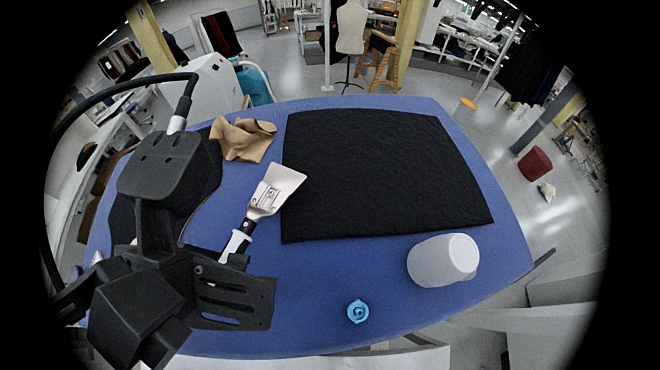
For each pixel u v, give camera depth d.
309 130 0.406
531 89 1.115
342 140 0.388
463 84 2.576
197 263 0.101
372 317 0.246
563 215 1.264
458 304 0.244
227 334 0.233
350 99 0.488
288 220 0.306
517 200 1.358
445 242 0.197
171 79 0.066
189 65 0.708
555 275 0.742
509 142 1.799
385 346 0.752
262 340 0.232
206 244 0.298
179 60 2.224
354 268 0.279
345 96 0.496
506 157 1.642
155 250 0.074
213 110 0.906
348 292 0.264
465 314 0.419
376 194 0.324
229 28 2.131
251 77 1.190
